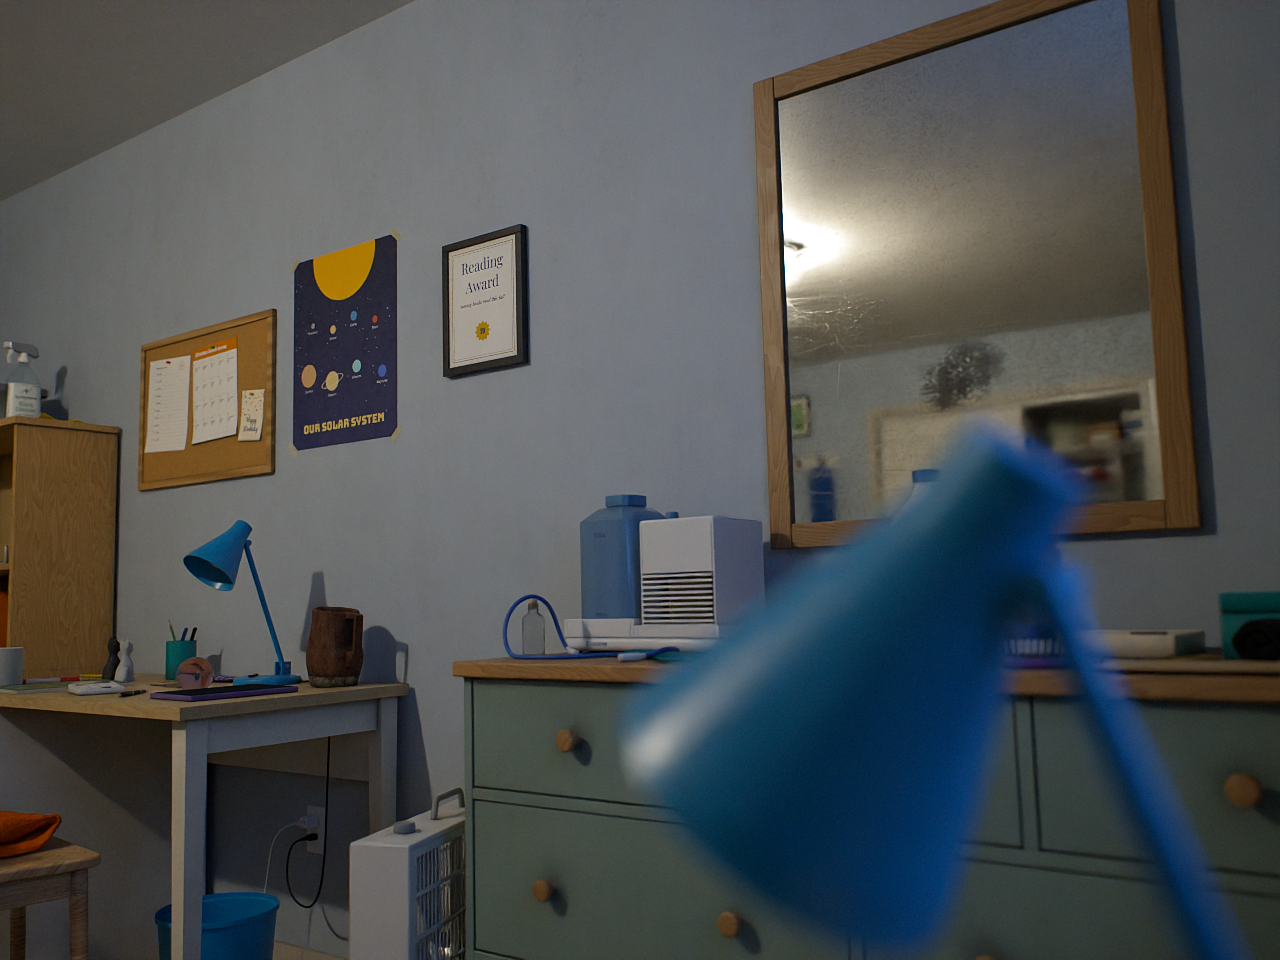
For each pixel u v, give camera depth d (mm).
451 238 2656
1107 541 1729
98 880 2774
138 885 2855
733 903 1535
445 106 2702
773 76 2152
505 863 1786
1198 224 1684
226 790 3026
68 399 3696
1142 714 1245
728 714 357
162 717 2177
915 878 348
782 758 343
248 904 2500
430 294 2686
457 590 2559
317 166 2986
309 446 2919
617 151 2371
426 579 2623
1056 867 1285
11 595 3170
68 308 3740
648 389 2277
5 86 3199
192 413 3235
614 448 2318
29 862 2151
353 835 2709
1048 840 1294
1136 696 1233
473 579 2532
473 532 2542
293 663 2894
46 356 3807
